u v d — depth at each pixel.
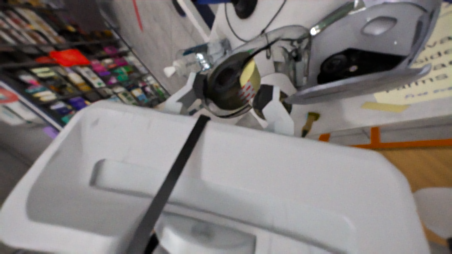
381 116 0.223
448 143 0.289
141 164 0.065
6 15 2.334
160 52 2.280
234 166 0.064
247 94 0.093
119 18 2.583
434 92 0.183
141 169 0.066
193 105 2.739
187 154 0.061
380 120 0.227
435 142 0.300
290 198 0.059
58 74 2.357
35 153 2.260
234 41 0.309
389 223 0.056
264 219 0.058
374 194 0.059
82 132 0.069
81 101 2.404
